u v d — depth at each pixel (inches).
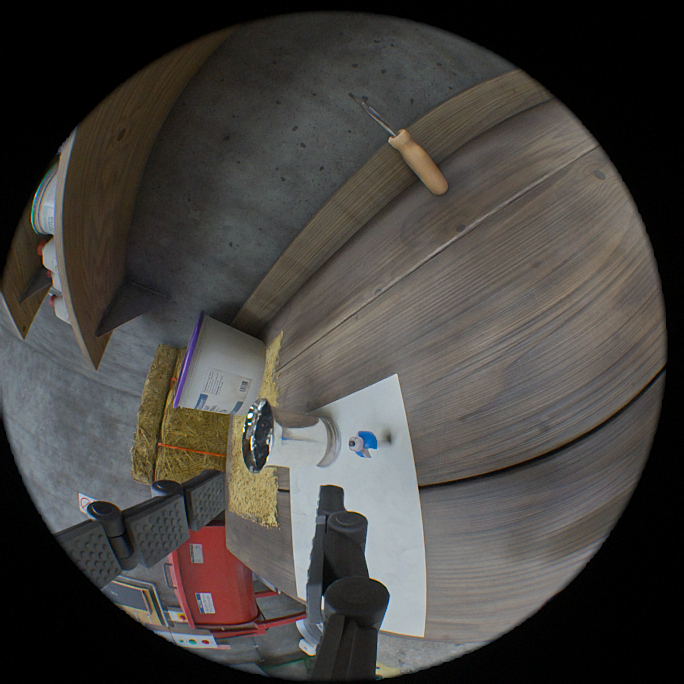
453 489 5.59
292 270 17.69
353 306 12.63
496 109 5.79
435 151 9.74
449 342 7.53
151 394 20.82
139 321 21.76
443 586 3.92
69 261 5.66
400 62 4.95
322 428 9.77
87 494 21.69
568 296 4.33
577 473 2.78
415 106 7.77
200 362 15.66
